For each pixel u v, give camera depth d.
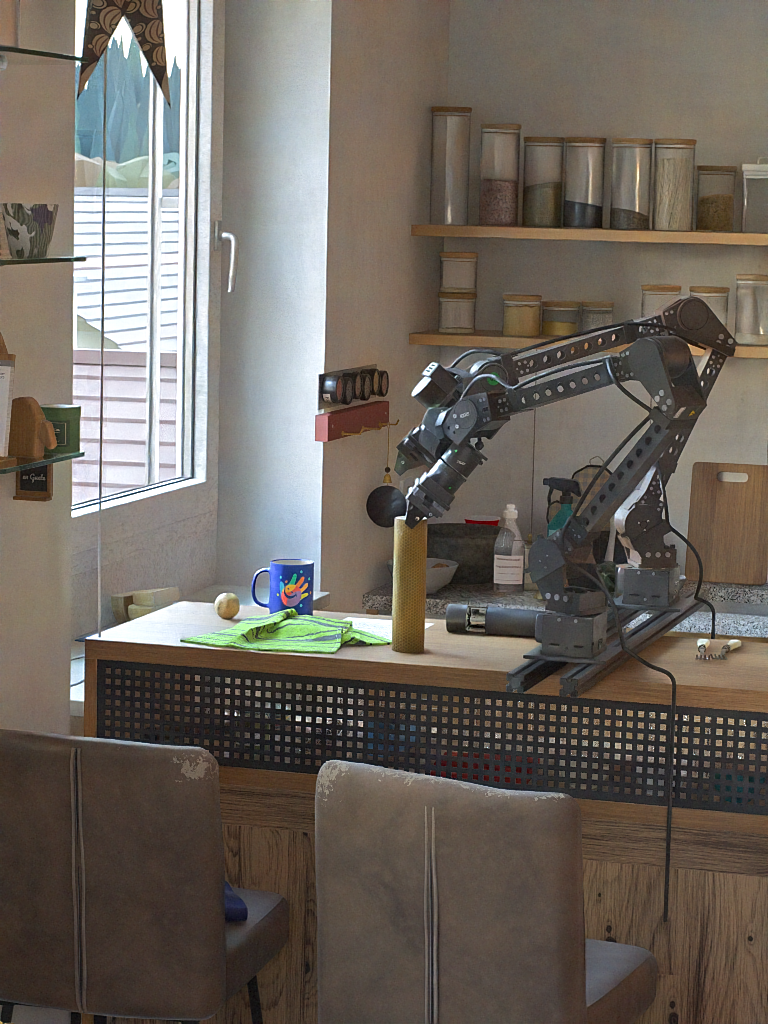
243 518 5.868
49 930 3.933
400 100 6.202
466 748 4.322
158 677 4.785
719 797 4.302
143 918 3.895
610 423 6.552
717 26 6.367
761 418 6.436
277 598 4.754
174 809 3.857
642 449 4.120
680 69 6.406
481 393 4.331
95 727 4.515
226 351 5.834
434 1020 3.699
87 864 3.891
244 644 4.438
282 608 4.751
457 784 3.636
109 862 3.883
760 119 6.362
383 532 6.276
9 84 4.156
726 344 4.746
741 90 6.367
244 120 5.760
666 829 4.231
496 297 6.612
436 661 4.355
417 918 3.684
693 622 5.911
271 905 4.223
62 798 3.880
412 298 6.395
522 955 3.647
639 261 6.491
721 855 4.209
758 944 4.207
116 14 4.259
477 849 3.628
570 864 3.617
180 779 3.846
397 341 6.295
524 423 6.619
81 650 5.019
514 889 3.628
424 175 6.433
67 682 4.517
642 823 4.242
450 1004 3.690
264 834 4.445
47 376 4.363
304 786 4.410
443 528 6.500
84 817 3.877
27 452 3.971
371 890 3.713
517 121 6.544
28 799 3.899
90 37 4.241
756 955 4.210
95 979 3.926
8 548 4.256
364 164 5.962
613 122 6.471
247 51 5.740
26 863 3.923
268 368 5.809
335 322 5.827
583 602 4.219
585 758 4.262
